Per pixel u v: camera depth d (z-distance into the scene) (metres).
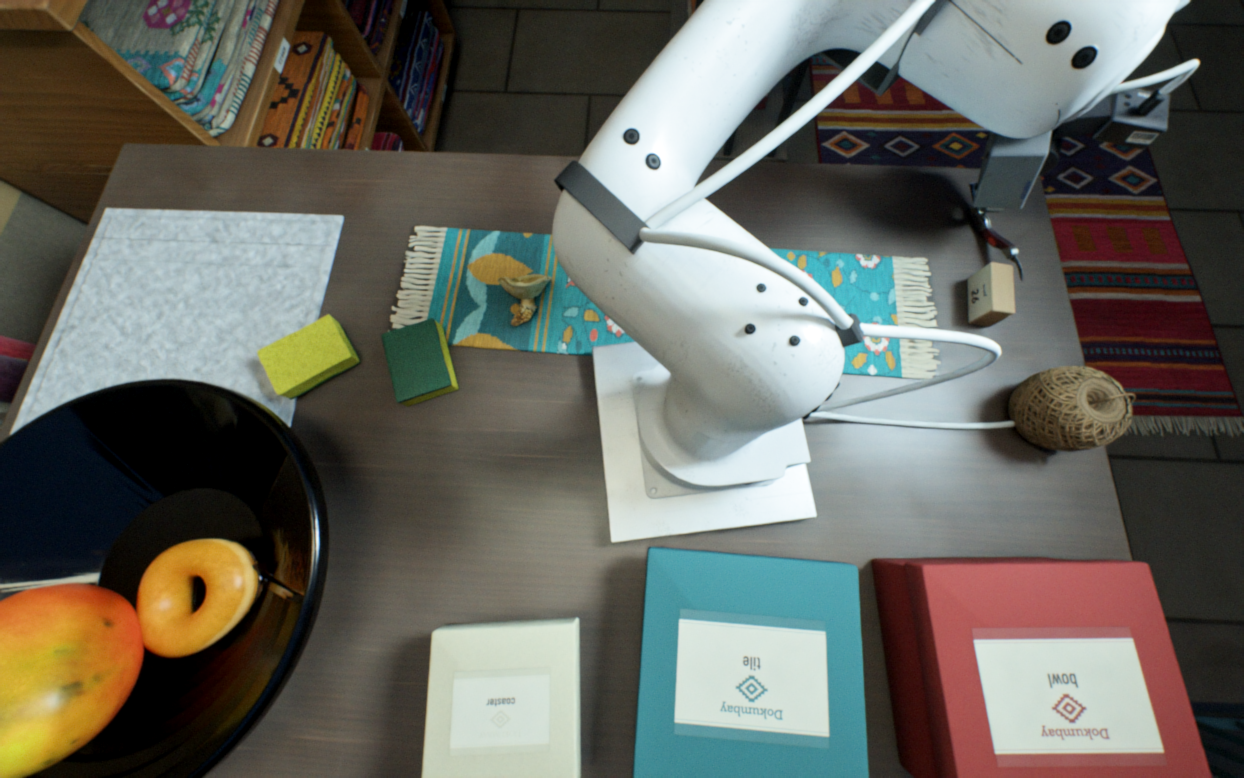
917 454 0.478
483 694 0.365
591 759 0.406
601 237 0.217
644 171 0.217
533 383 0.503
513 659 0.372
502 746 0.355
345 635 0.435
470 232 0.552
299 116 0.951
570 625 0.379
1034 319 0.519
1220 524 1.203
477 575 0.449
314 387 0.498
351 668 0.427
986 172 0.452
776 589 0.394
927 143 1.540
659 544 0.456
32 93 0.643
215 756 0.345
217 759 0.345
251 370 0.505
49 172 0.804
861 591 0.442
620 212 0.209
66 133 0.713
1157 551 1.186
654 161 0.218
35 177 0.819
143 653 0.393
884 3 0.222
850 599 0.391
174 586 0.409
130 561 0.448
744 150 1.381
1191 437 1.266
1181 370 1.315
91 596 0.373
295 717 0.417
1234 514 1.210
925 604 0.357
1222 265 1.412
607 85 1.625
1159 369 1.316
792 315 0.198
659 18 1.712
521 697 0.364
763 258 0.174
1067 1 0.188
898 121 1.566
